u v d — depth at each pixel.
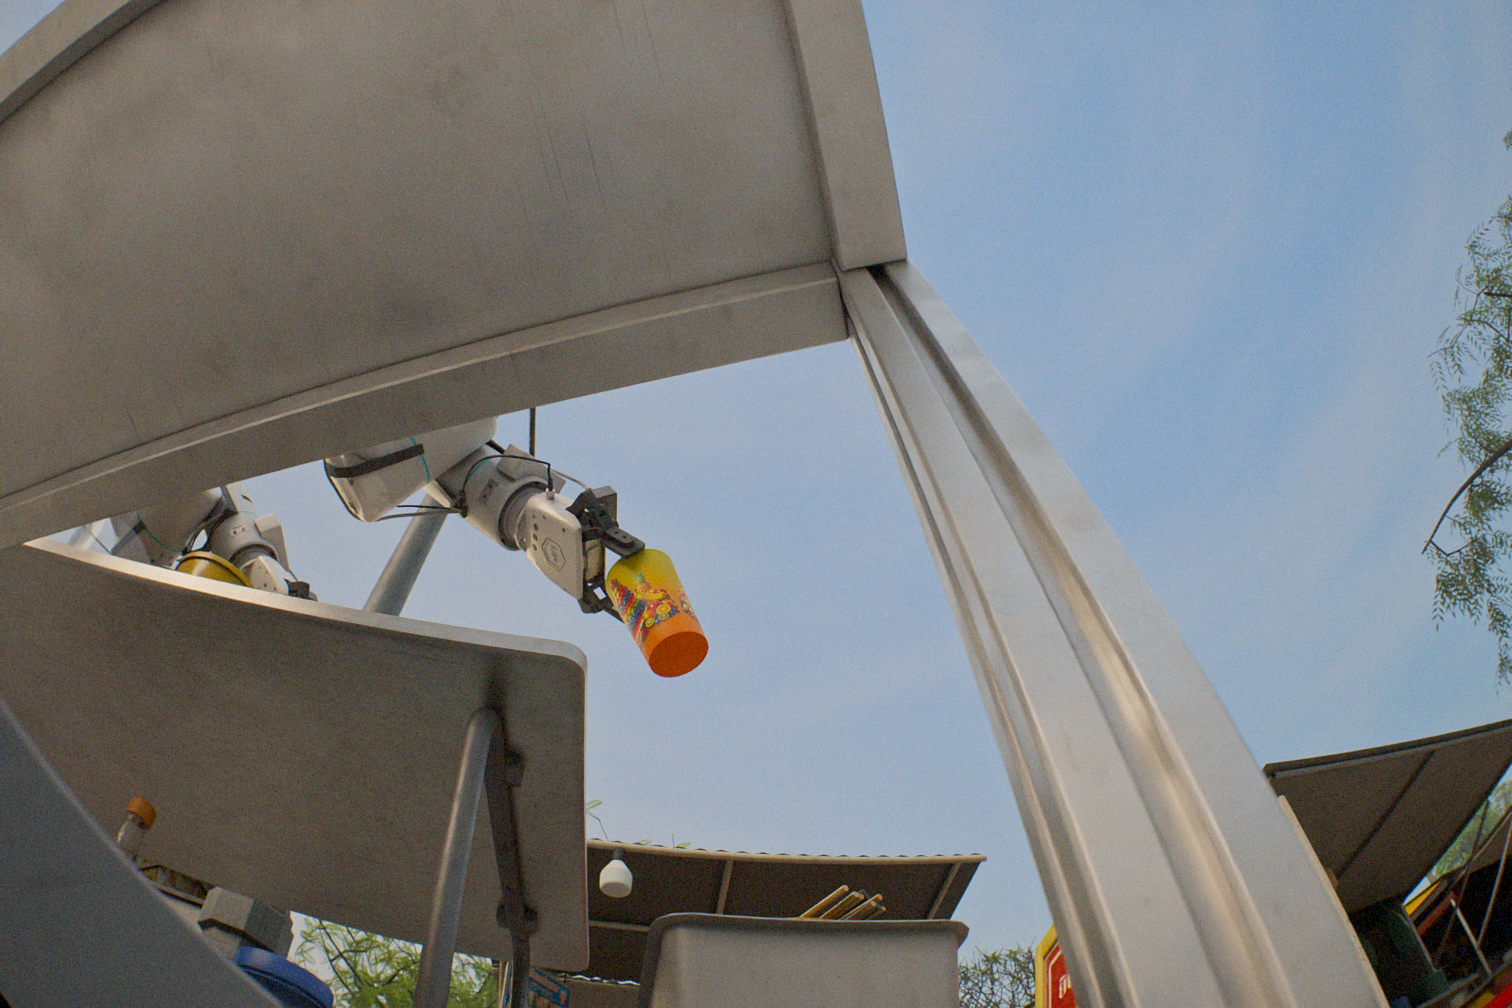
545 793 0.756
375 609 3.620
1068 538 0.199
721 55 0.408
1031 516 0.221
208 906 1.997
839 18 0.367
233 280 0.445
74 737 0.746
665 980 0.591
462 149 0.423
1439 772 3.132
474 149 0.423
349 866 0.831
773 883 2.721
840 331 0.443
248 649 0.667
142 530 0.938
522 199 0.439
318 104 0.401
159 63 0.372
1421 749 2.942
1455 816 3.421
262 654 0.670
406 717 0.706
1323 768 2.855
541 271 0.459
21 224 0.404
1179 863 0.120
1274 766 2.844
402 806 0.770
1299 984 0.085
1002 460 0.245
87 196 0.404
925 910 2.853
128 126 0.388
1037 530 0.216
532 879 0.830
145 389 0.474
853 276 0.419
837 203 0.411
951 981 0.596
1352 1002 0.077
